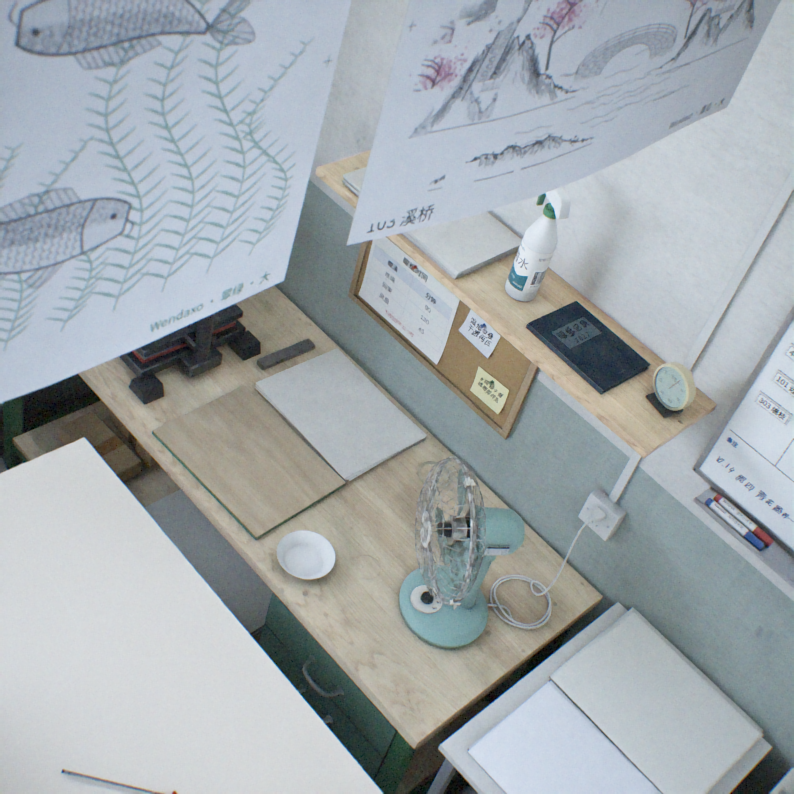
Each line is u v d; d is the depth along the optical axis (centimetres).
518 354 262.1
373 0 254.7
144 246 99.6
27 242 89.7
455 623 250.7
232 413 280.8
